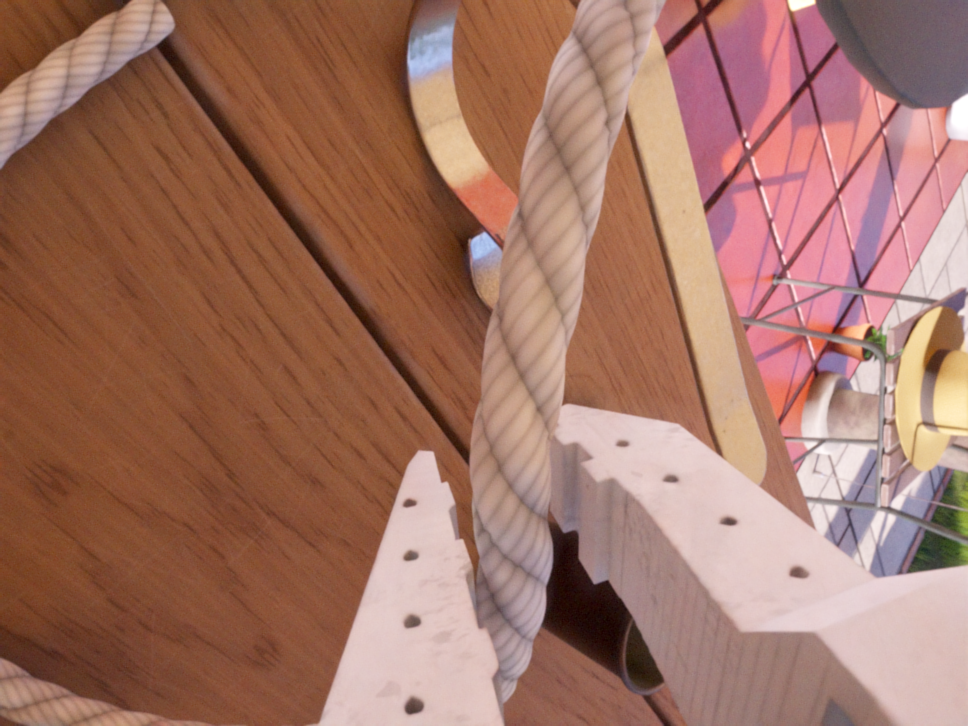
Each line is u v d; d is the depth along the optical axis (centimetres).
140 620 19.3
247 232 19.7
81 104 16.7
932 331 139.6
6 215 16.1
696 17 151.3
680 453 9.2
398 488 24.3
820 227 198.8
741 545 7.5
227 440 20.2
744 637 6.3
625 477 8.8
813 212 195.1
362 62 21.2
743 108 166.6
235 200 19.4
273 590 21.8
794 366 199.9
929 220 251.8
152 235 18.2
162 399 18.9
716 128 160.7
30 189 16.3
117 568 18.7
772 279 185.2
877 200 221.0
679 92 150.4
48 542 17.6
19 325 16.5
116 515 18.5
